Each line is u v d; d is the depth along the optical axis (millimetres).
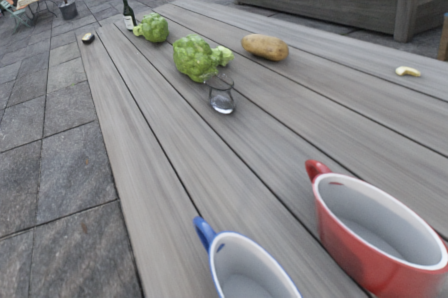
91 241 794
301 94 415
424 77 368
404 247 210
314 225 257
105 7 3727
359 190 229
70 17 3787
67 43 2745
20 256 824
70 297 680
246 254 223
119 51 822
